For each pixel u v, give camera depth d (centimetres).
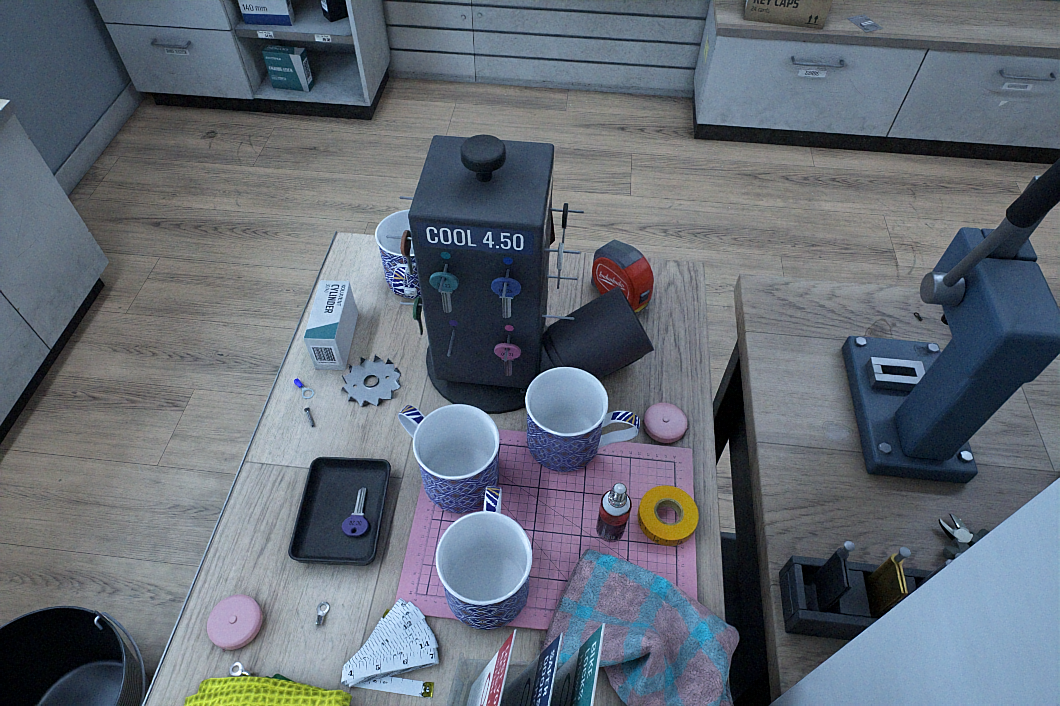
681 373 88.3
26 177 181.0
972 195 250.3
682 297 96.2
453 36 278.6
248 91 267.2
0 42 215.6
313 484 78.0
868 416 88.1
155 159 261.5
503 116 278.9
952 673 40.2
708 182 254.3
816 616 71.0
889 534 81.7
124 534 171.7
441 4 269.1
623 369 88.7
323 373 88.1
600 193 250.4
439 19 273.8
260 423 83.6
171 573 165.8
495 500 68.6
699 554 73.9
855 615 71.2
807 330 100.4
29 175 181.9
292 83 269.6
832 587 70.4
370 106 274.5
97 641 148.3
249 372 201.8
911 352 94.3
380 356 89.8
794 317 101.9
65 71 243.1
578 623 67.8
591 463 80.1
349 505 76.9
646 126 275.1
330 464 79.4
